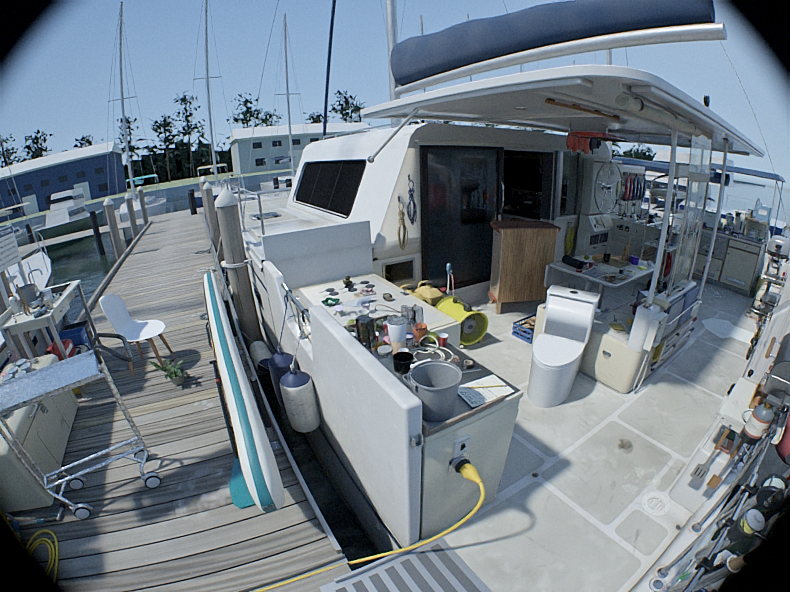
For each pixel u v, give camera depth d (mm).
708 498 1314
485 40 3963
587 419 2307
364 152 4076
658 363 2732
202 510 1681
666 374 2667
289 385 2177
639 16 2298
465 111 2783
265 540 1539
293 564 1414
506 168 7102
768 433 910
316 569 1425
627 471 1802
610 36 2666
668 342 2576
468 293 4281
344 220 4201
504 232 3624
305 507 1767
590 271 3220
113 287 5441
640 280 4764
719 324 3371
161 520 1566
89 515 1466
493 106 2412
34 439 1556
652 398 2407
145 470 1908
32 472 1284
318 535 1592
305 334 2481
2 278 2304
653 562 1195
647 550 1269
